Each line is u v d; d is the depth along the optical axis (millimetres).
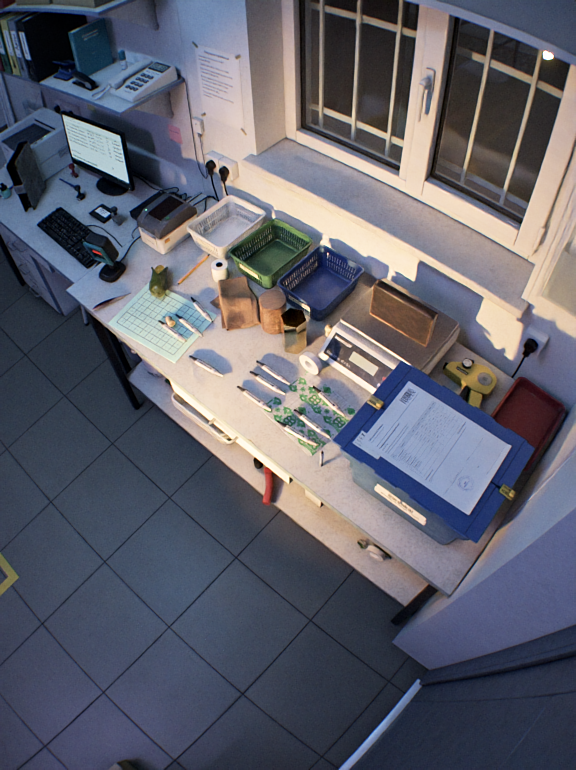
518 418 1547
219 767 1739
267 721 1844
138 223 1908
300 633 2031
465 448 1235
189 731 1821
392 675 1925
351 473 1480
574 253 1187
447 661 1642
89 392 2648
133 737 1799
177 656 1986
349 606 2083
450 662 1626
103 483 2390
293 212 1887
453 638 1407
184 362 1689
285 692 1906
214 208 1949
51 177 2426
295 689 1911
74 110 2366
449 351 1684
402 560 1348
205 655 1989
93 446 2489
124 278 1890
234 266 1899
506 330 1561
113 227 2189
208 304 1810
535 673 887
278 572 2167
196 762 1749
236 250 1838
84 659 1969
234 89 1622
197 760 1754
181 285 1860
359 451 1241
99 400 2622
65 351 2789
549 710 687
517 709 823
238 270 1878
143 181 2350
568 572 753
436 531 1303
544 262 1296
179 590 2132
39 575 2158
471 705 1112
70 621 2054
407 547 1365
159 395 2346
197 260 1922
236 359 1689
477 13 911
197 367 1678
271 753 1772
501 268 1493
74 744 1763
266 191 1905
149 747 1778
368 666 1950
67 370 2723
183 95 1812
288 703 1882
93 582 2148
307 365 1641
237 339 1730
